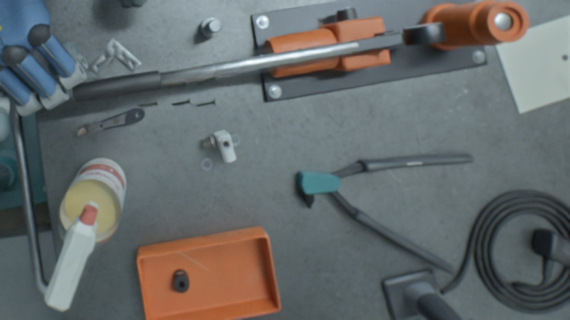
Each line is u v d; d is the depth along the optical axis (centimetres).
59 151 63.1
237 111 63.5
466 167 63.1
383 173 63.0
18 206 144.3
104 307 61.8
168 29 64.2
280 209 62.7
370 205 62.7
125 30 64.2
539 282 62.2
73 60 50.4
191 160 63.1
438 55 63.1
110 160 61.8
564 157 63.2
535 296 61.7
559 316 61.9
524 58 63.9
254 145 63.2
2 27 47.0
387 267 62.2
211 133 63.3
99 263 62.1
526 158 63.2
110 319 61.7
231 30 64.2
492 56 64.1
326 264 62.2
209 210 62.6
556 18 64.5
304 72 58.6
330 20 63.3
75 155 63.1
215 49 64.0
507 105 63.7
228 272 61.7
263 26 63.1
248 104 63.6
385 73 62.9
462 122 63.5
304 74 62.9
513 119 63.6
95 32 64.1
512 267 62.3
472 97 63.7
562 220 62.1
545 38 64.1
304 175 60.6
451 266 60.1
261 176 63.0
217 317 59.0
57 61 48.4
